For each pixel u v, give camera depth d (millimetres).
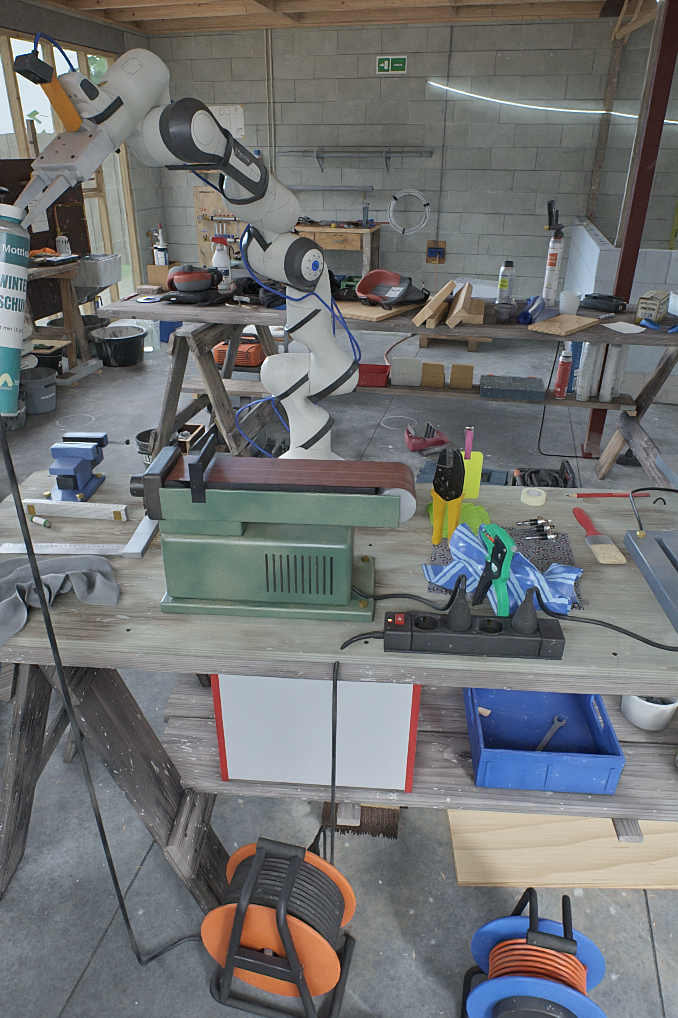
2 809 1376
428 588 1247
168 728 1639
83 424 4357
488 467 3780
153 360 5682
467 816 1776
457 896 1601
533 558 1339
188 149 1156
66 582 1182
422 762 1550
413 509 1073
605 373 3446
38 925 1534
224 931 1310
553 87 6229
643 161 3217
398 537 1413
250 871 1258
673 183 6336
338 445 4054
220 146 1201
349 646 1102
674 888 1612
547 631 1070
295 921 1236
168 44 6865
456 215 6934
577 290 5544
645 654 1085
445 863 1676
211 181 7385
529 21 6046
